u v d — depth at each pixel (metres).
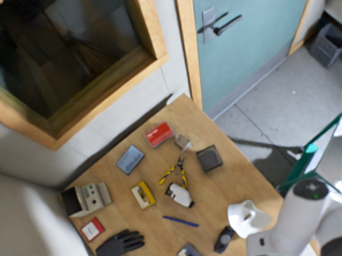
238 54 1.283
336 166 0.907
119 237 0.925
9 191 0.701
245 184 0.939
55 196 1.023
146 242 0.914
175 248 0.892
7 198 0.663
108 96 0.832
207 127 1.038
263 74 1.869
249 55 1.393
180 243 0.897
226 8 0.882
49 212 0.869
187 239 0.899
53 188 1.042
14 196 0.711
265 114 1.810
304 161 1.439
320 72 1.861
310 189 0.376
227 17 0.937
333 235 0.329
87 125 0.885
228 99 1.744
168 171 0.987
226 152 0.992
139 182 1.000
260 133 1.768
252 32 1.186
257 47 1.380
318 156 1.338
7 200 0.655
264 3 1.026
